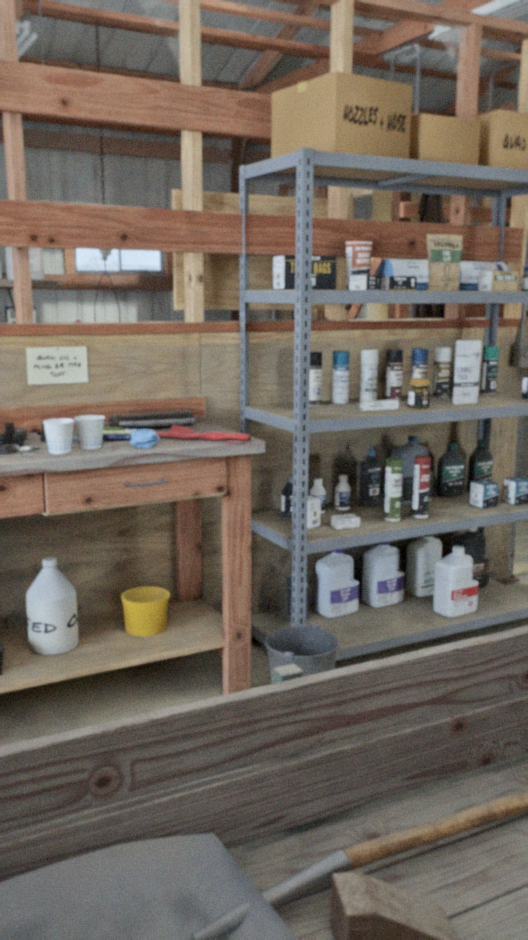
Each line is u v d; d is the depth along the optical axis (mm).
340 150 2684
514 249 3606
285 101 2854
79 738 1299
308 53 5945
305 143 2790
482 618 3354
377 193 5691
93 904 1303
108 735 1321
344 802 1584
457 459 3525
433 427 3625
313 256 3022
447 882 1407
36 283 2836
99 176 7780
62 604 2679
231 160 8251
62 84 2635
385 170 2748
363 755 1582
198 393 3081
